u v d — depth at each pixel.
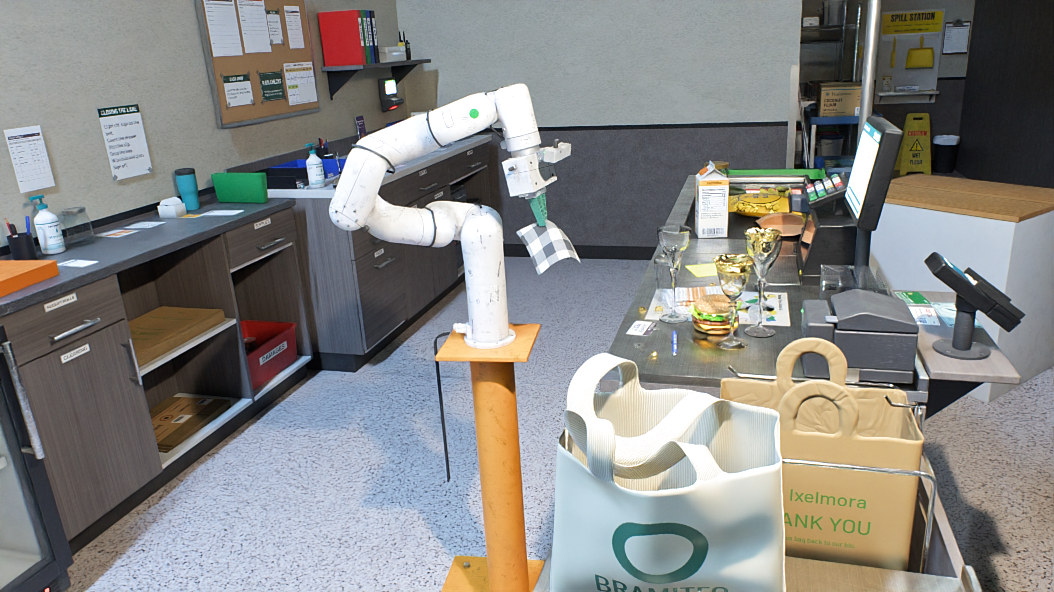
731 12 4.695
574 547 0.969
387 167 1.628
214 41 3.463
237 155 3.707
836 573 1.120
